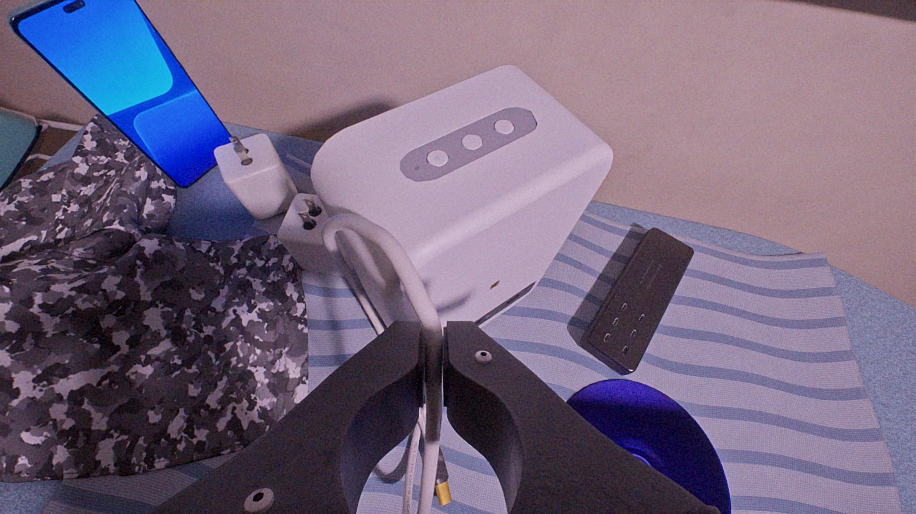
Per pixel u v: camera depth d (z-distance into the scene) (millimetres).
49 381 229
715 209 414
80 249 271
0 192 335
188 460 238
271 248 313
